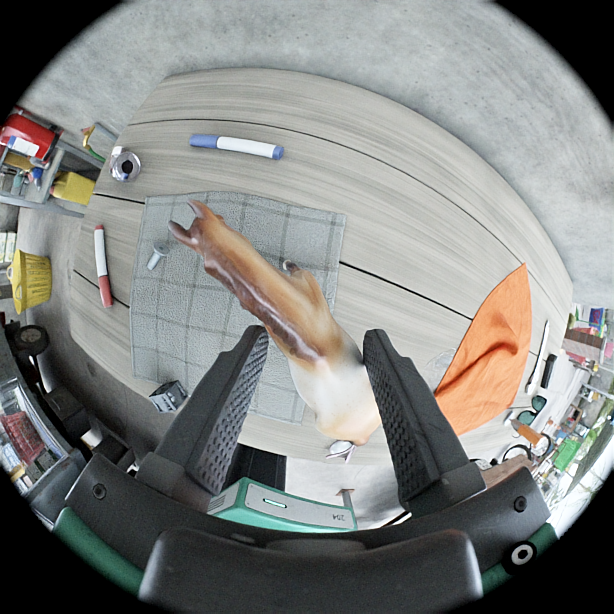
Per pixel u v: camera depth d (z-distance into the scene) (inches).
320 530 7.81
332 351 4.08
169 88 6.74
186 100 7.12
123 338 8.53
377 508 52.52
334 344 4.14
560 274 9.77
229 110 7.51
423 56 3.68
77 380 40.54
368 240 8.63
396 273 8.84
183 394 8.58
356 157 8.19
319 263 8.59
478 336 9.41
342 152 8.13
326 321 4.02
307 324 3.59
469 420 10.21
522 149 5.19
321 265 8.60
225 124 7.63
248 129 7.76
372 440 9.83
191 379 8.88
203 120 7.49
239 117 7.62
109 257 8.00
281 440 9.53
